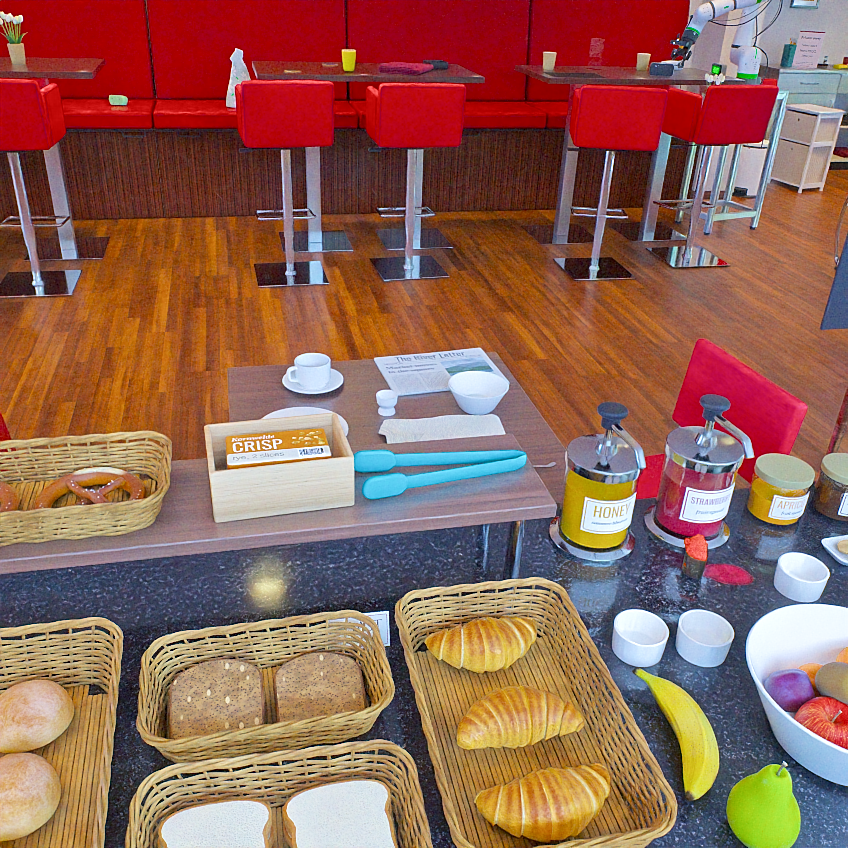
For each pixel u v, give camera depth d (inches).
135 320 165.61
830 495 50.99
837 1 302.52
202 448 124.24
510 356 157.27
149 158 220.12
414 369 82.32
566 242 221.33
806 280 202.70
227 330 162.98
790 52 293.96
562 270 202.40
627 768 33.69
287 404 75.51
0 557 36.36
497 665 38.34
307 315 171.25
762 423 75.88
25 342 154.62
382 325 168.11
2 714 33.87
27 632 36.34
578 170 247.52
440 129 176.38
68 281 181.78
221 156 223.79
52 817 31.93
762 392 75.80
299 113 167.23
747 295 191.75
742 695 38.87
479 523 41.00
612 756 34.77
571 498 46.78
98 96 224.88
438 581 45.16
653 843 32.14
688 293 191.44
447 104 173.42
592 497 46.01
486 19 239.31
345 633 39.55
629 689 38.93
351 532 39.56
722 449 46.91
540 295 186.65
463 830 32.15
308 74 183.89
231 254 203.61
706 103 186.07
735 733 36.92
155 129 218.03
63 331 159.63
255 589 44.04
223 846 29.58
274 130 168.04
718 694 38.87
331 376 79.93
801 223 248.71
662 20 250.38
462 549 47.68
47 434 126.09
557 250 216.33
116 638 36.06
